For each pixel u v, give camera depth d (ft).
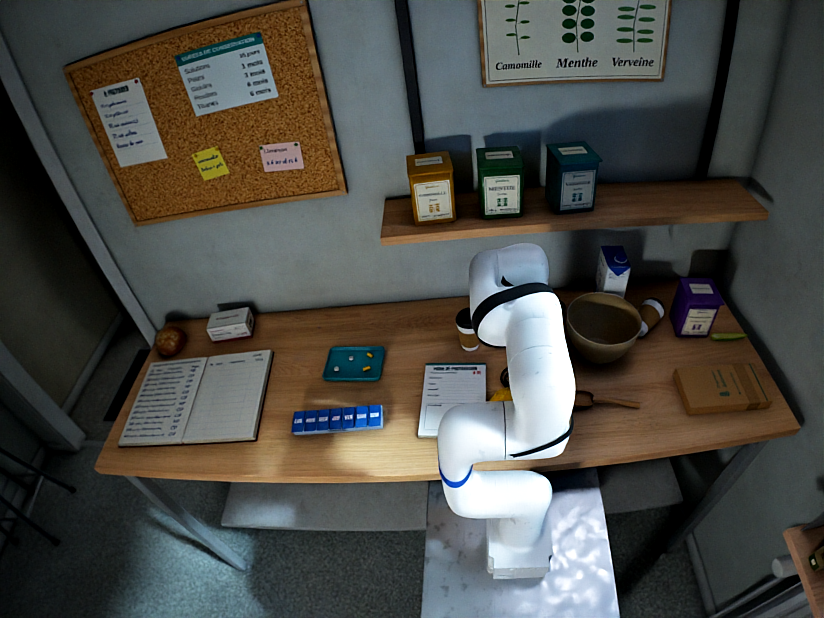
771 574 3.132
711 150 3.237
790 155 2.832
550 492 2.311
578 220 3.136
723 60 2.753
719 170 3.394
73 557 5.471
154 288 4.400
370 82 3.082
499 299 1.990
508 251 2.244
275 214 3.827
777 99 2.851
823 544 2.139
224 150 3.378
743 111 3.032
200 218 3.848
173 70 2.932
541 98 3.120
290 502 5.252
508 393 3.200
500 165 2.960
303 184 3.587
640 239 3.902
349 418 3.383
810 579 2.016
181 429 3.515
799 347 2.955
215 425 3.508
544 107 3.164
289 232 3.949
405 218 3.418
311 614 4.835
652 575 4.618
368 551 5.387
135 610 4.903
